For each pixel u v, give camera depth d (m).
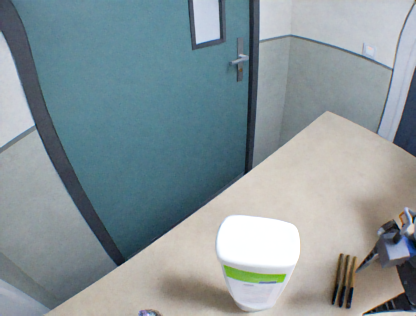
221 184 1.475
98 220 0.890
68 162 0.699
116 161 0.867
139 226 1.116
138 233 1.133
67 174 0.713
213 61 0.980
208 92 1.046
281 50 1.271
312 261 0.483
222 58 1.007
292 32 1.245
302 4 1.088
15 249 0.643
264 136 1.568
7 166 0.542
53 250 0.786
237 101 1.220
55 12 0.464
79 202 0.791
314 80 1.310
